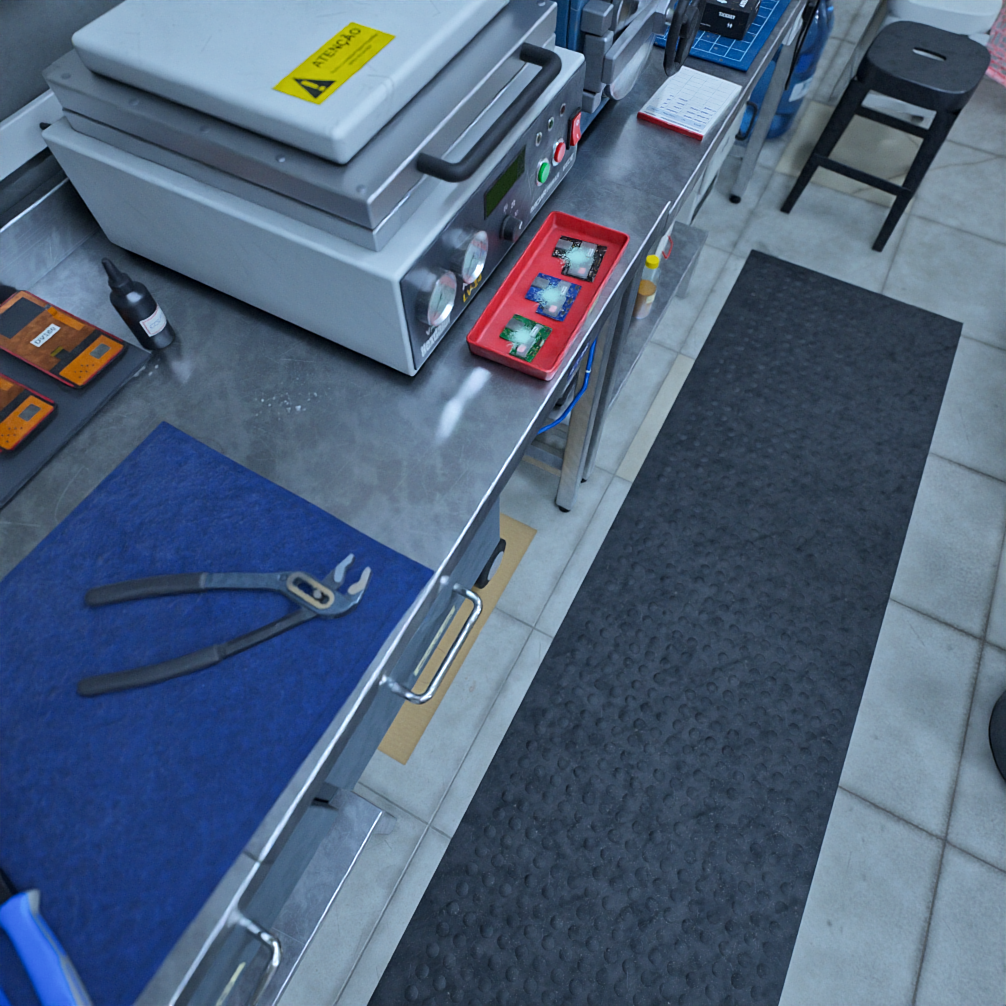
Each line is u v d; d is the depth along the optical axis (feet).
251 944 1.905
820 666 4.624
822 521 5.154
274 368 2.325
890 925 3.916
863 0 8.822
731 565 4.977
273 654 1.836
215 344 2.374
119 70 1.933
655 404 5.684
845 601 4.850
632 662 4.624
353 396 2.271
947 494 5.291
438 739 4.387
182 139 1.918
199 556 1.972
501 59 2.072
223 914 1.561
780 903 3.953
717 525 5.133
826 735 4.408
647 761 4.323
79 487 2.095
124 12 1.988
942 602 4.863
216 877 1.583
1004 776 4.274
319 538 2.002
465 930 3.879
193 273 2.418
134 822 1.637
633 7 2.626
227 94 1.810
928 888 4.007
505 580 4.914
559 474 4.738
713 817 4.171
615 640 4.697
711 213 6.827
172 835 1.624
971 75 5.472
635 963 3.810
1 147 2.265
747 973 3.792
